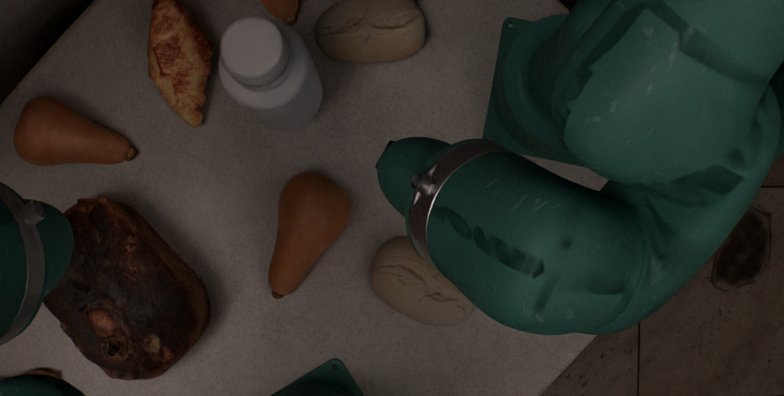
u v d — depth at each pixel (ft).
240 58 1.945
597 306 1.315
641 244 1.371
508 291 1.273
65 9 3.060
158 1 2.522
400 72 2.695
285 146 2.682
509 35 2.686
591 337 2.678
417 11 2.592
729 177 1.211
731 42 1.058
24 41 2.967
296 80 2.145
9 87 3.145
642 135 1.137
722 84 1.090
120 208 2.464
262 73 1.946
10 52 2.935
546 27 2.456
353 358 2.658
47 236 1.172
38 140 2.465
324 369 2.638
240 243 2.668
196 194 2.673
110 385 2.645
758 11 1.030
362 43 2.560
